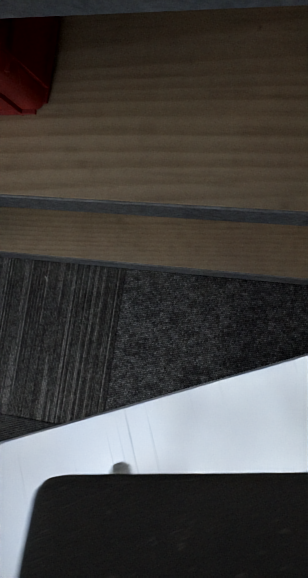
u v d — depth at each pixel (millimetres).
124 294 1234
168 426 430
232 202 666
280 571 58
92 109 733
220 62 693
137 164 706
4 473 462
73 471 446
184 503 66
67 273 1278
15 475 459
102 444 442
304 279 1014
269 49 678
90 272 1263
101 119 727
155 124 706
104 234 1131
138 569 58
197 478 69
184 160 689
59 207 766
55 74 755
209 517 64
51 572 58
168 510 65
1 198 764
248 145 670
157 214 731
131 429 437
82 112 736
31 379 1269
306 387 406
